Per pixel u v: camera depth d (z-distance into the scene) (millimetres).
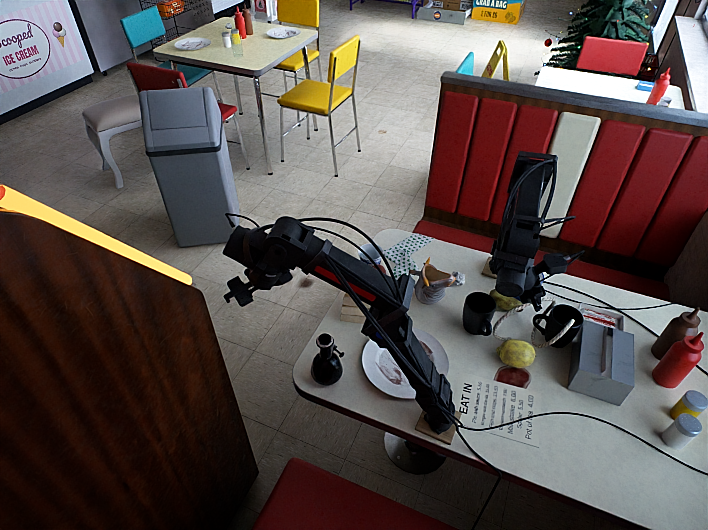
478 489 1734
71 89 4254
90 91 4270
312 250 817
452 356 1272
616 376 1124
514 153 1865
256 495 1712
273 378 2074
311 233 834
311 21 3622
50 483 797
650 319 1373
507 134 1839
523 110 1766
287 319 2322
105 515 958
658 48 4218
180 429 1133
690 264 2107
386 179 3248
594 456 1073
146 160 3405
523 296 1161
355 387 1199
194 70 3419
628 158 1714
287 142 3615
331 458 1814
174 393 1066
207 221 2604
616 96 2514
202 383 1168
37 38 3829
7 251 615
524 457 1070
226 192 2503
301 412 1955
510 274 1047
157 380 993
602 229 1913
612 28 3201
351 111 4016
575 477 1038
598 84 2629
